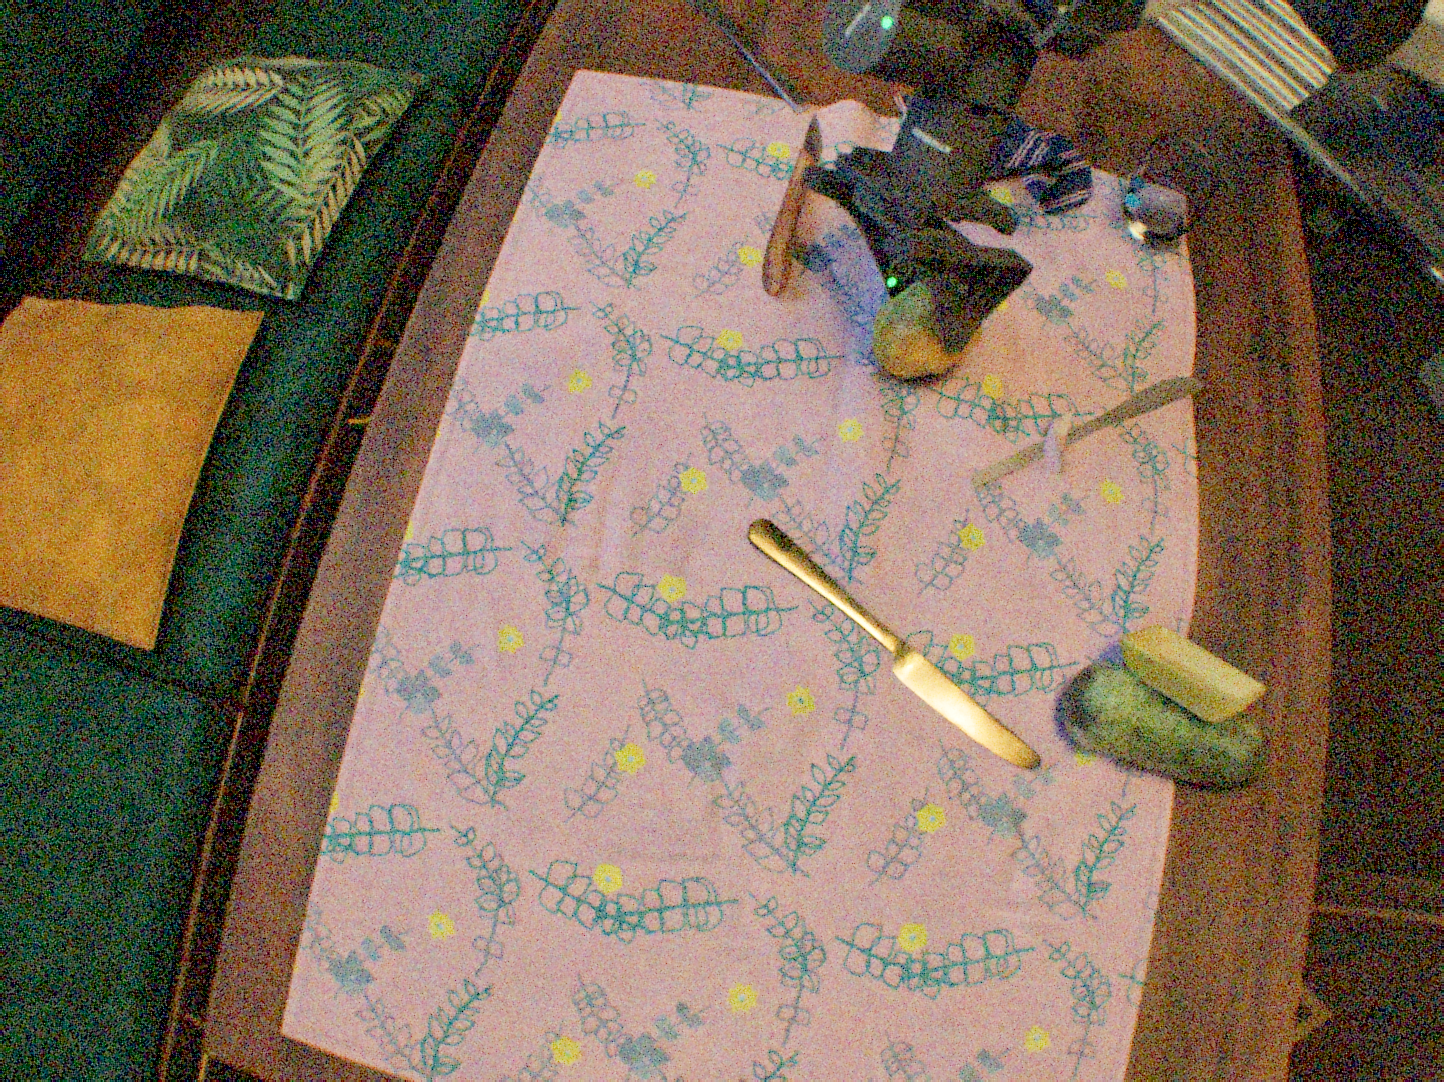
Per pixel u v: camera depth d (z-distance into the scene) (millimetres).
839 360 636
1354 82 718
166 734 811
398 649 562
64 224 1097
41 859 760
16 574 781
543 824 532
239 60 995
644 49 732
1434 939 1201
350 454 1128
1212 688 542
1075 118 727
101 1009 718
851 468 603
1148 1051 495
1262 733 515
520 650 565
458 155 1154
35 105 907
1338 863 1248
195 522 883
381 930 506
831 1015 502
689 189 679
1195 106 746
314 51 1106
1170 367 648
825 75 728
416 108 1067
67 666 828
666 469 605
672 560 586
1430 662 1359
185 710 824
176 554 841
